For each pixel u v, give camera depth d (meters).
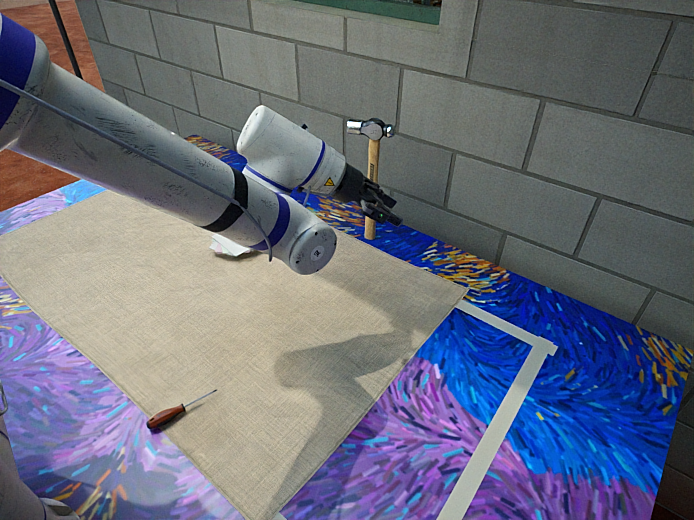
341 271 1.288
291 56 1.503
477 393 0.984
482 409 0.954
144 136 0.510
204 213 0.603
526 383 1.004
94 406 0.955
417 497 0.817
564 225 1.223
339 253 1.350
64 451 0.880
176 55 1.875
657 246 1.106
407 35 1.219
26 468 0.854
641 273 1.163
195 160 0.569
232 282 1.250
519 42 1.060
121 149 0.490
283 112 1.662
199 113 1.991
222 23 1.622
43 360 1.046
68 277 1.262
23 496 0.639
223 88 1.799
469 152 1.286
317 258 0.781
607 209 1.133
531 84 1.091
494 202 1.317
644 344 1.091
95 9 2.066
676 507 1.484
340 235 1.418
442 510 0.800
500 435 0.909
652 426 0.927
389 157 1.469
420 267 1.305
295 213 0.732
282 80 1.583
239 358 1.052
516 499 0.816
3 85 0.379
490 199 1.320
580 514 0.797
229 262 1.315
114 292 1.217
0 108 0.393
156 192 0.544
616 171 1.076
